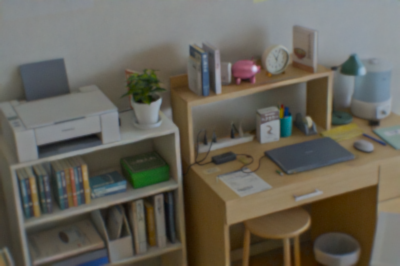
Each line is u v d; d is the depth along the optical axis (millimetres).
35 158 2924
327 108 3566
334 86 3692
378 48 3838
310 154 3357
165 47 3347
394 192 3447
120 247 3266
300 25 3597
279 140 3549
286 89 3698
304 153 3368
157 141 3388
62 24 3118
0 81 3100
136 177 3202
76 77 3226
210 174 3277
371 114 3685
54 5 3077
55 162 3101
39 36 3097
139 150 3443
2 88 3113
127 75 3289
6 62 3081
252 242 3962
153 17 3272
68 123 2927
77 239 3270
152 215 3314
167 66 3385
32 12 3051
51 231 3337
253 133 3629
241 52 3517
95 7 3149
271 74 3451
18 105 3061
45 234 3318
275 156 3353
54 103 3060
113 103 3342
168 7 3284
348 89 3855
